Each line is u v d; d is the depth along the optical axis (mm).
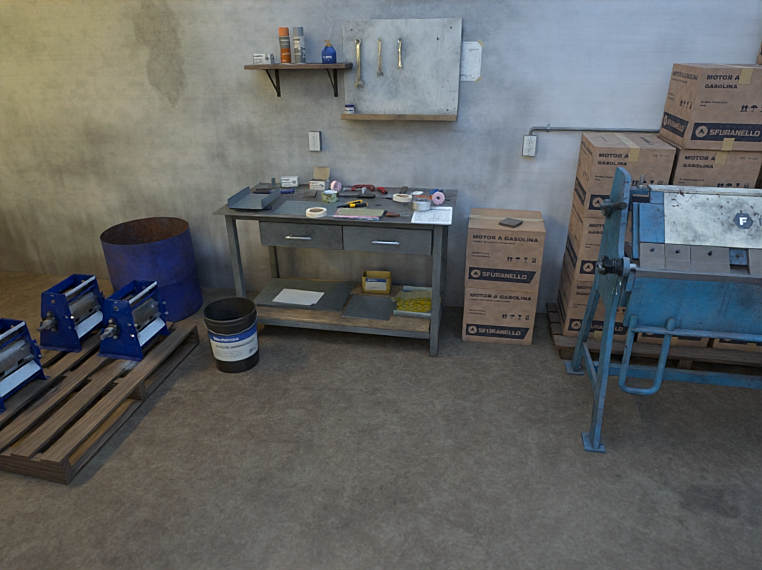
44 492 2198
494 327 3181
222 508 2117
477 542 1955
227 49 3211
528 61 2911
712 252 2082
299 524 2042
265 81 3252
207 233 3822
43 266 4278
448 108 3079
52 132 3710
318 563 1886
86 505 2135
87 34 3343
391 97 3116
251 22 3113
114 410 2694
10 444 2295
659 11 2682
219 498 2164
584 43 2816
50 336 2976
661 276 2097
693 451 2356
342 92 3189
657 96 2856
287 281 3648
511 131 3093
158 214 3834
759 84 2339
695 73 2436
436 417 2610
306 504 2131
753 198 2118
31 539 1985
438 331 3120
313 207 2988
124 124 3571
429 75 3020
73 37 3370
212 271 3961
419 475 2264
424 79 3035
